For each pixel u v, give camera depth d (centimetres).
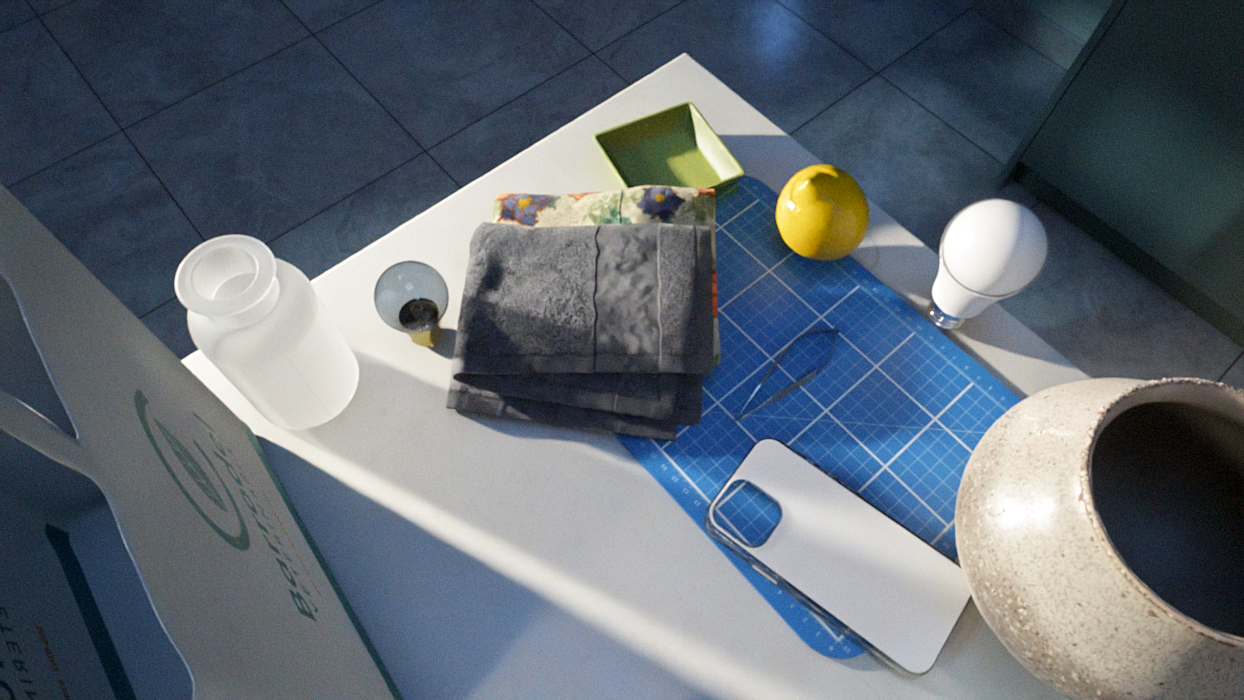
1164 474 46.3
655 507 48.5
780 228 54.2
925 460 50.0
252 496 38.4
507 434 50.6
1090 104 150.3
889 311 55.3
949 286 49.4
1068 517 36.4
